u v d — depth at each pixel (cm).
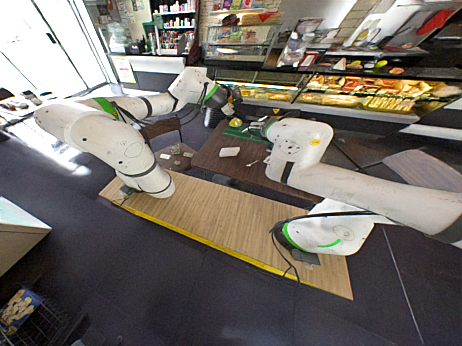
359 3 210.9
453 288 95.3
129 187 77.9
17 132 261.6
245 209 71.7
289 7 238.8
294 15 243.7
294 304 94.3
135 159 29.6
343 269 53.9
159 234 128.5
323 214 40.3
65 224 139.5
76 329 92.1
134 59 225.6
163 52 208.8
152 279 107.2
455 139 170.3
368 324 86.9
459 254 107.2
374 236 118.2
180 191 80.9
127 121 44.6
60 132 28.0
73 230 135.1
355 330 85.6
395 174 157.3
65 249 124.4
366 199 28.9
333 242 41.5
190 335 87.8
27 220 121.1
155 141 220.9
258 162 93.1
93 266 114.8
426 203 24.1
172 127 134.8
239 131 116.5
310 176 35.1
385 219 42.8
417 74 136.7
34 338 90.5
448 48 195.3
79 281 108.8
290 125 36.2
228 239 62.9
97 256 119.4
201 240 112.4
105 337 85.6
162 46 204.7
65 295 103.7
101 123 26.2
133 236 128.6
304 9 234.6
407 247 111.9
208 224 67.7
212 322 90.9
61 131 27.6
